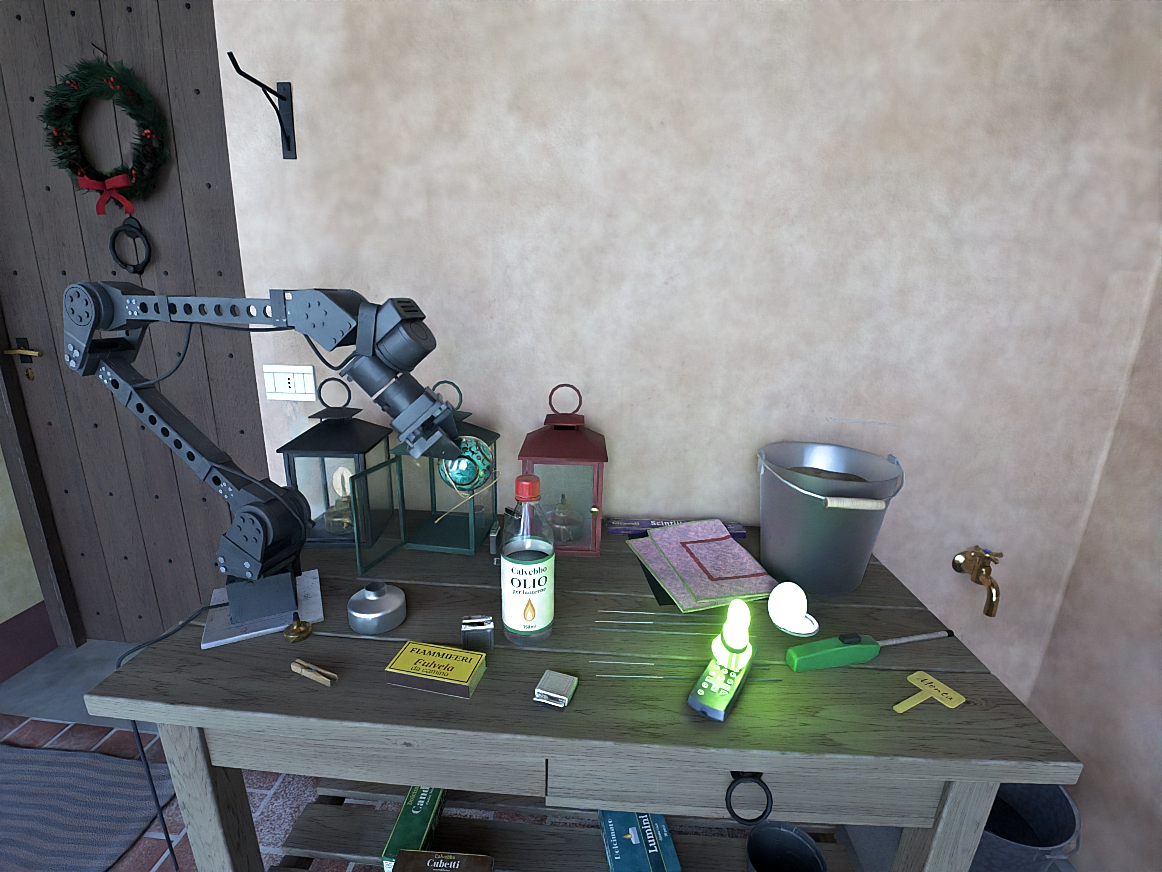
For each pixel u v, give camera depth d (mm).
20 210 1417
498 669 688
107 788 1258
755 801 646
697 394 1093
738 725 605
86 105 1333
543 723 602
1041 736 589
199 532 1656
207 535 1657
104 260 1441
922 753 567
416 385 653
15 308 1495
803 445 1023
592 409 1115
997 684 674
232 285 1438
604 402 1110
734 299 1038
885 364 1053
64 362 1530
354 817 995
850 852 1129
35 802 1208
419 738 592
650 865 878
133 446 1590
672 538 1060
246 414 1538
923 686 668
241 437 1559
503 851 943
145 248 1400
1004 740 584
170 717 609
